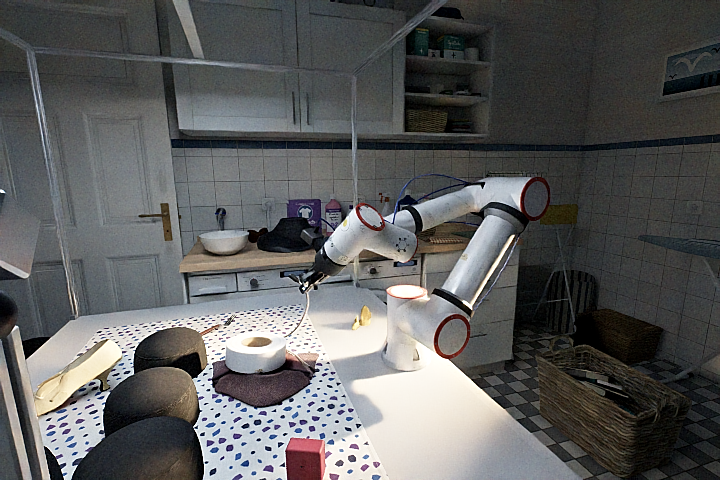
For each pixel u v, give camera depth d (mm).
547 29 2712
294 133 2061
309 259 1784
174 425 660
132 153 1919
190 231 2234
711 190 2192
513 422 814
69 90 1785
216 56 1827
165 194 1994
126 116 1881
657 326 2506
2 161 1761
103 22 1781
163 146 1949
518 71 2705
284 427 800
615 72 2714
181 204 2192
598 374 1807
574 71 2850
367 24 2014
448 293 918
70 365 891
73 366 918
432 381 971
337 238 824
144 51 1845
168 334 1009
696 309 2308
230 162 2229
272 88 1931
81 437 776
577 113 2933
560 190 3016
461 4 2482
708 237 2222
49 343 1212
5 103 1722
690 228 2310
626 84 2642
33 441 161
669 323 2466
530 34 2678
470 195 1065
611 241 2826
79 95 1800
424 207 1007
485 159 2752
